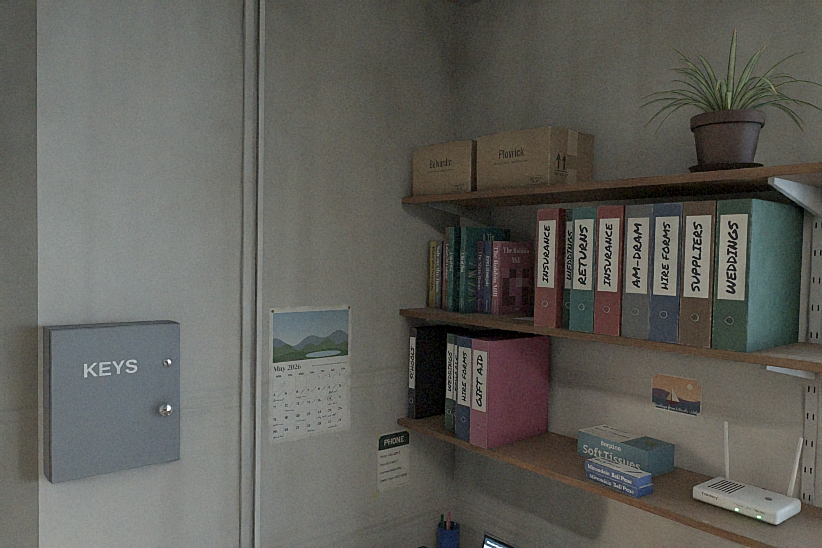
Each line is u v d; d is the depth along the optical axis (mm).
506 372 1915
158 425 1626
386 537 2243
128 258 1648
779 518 1366
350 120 2069
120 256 1635
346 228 2078
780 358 1262
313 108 1979
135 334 1580
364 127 2106
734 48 1340
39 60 1501
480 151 1924
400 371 2251
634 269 1514
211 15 1760
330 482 2081
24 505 1521
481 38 2309
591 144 1871
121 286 1640
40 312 1525
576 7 1996
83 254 1580
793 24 1525
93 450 1529
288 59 1917
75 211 1564
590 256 1601
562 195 1766
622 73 1876
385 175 2170
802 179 1315
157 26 1669
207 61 1759
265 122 1878
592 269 1597
